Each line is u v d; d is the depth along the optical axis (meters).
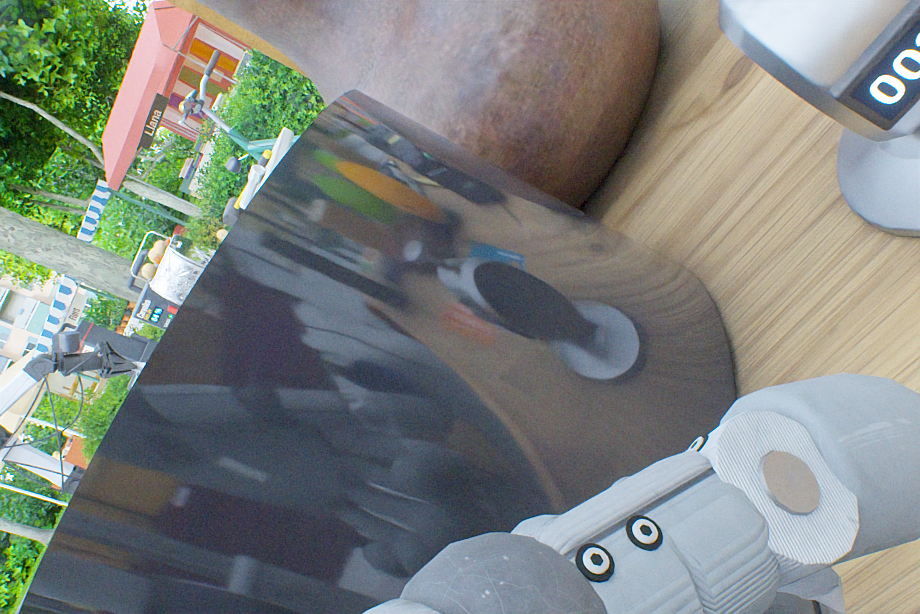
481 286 0.185
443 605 0.072
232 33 0.454
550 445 0.182
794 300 0.209
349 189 0.179
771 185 0.237
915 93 0.157
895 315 0.180
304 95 6.152
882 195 0.190
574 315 0.195
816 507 0.090
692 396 0.202
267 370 0.161
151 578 0.163
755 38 0.165
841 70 0.158
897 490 0.095
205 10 0.448
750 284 0.227
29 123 24.769
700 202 0.266
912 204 0.182
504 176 0.224
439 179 0.198
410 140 0.205
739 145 0.259
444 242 0.186
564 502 0.182
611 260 0.217
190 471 0.158
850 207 0.201
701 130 0.284
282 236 0.167
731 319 0.227
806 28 0.159
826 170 0.219
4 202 22.681
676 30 0.334
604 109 0.299
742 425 0.093
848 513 0.091
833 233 0.207
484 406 0.177
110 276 8.559
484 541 0.078
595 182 0.326
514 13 0.281
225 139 6.375
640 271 0.222
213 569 0.164
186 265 2.766
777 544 0.086
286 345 0.162
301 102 6.183
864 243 0.196
